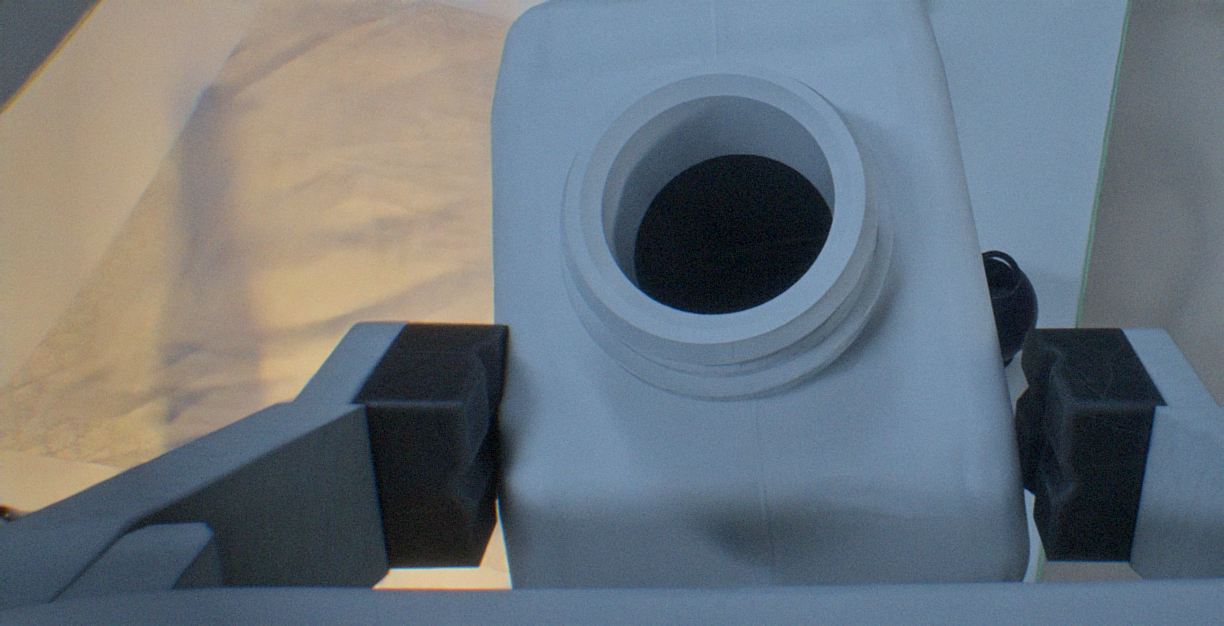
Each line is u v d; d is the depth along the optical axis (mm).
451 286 530
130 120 558
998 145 602
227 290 518
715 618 56
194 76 574
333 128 566
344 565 88
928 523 99
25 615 55
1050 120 613
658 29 117
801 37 115
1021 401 113
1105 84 630
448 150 566
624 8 120
